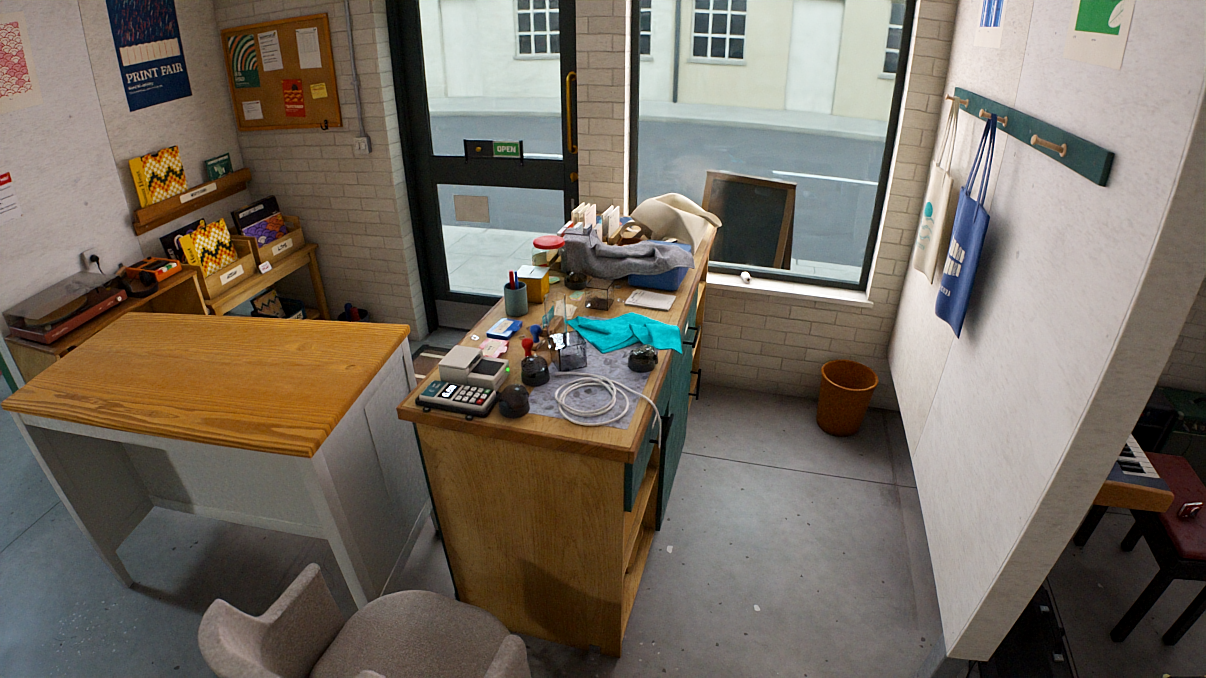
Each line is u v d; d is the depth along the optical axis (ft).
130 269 8.064
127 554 6.703
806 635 6.145
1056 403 3.653
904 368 7.995
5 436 8.610
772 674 5.753
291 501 6.252
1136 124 2.841
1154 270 2.713
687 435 9.222
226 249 9.512
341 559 5.044
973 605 4.401
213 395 4.897
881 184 8.302
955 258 5.521
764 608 6.479
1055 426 3.622
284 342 5.728
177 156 8.914
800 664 5.838
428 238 11.091
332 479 4.758
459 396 4.784
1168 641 5.427
